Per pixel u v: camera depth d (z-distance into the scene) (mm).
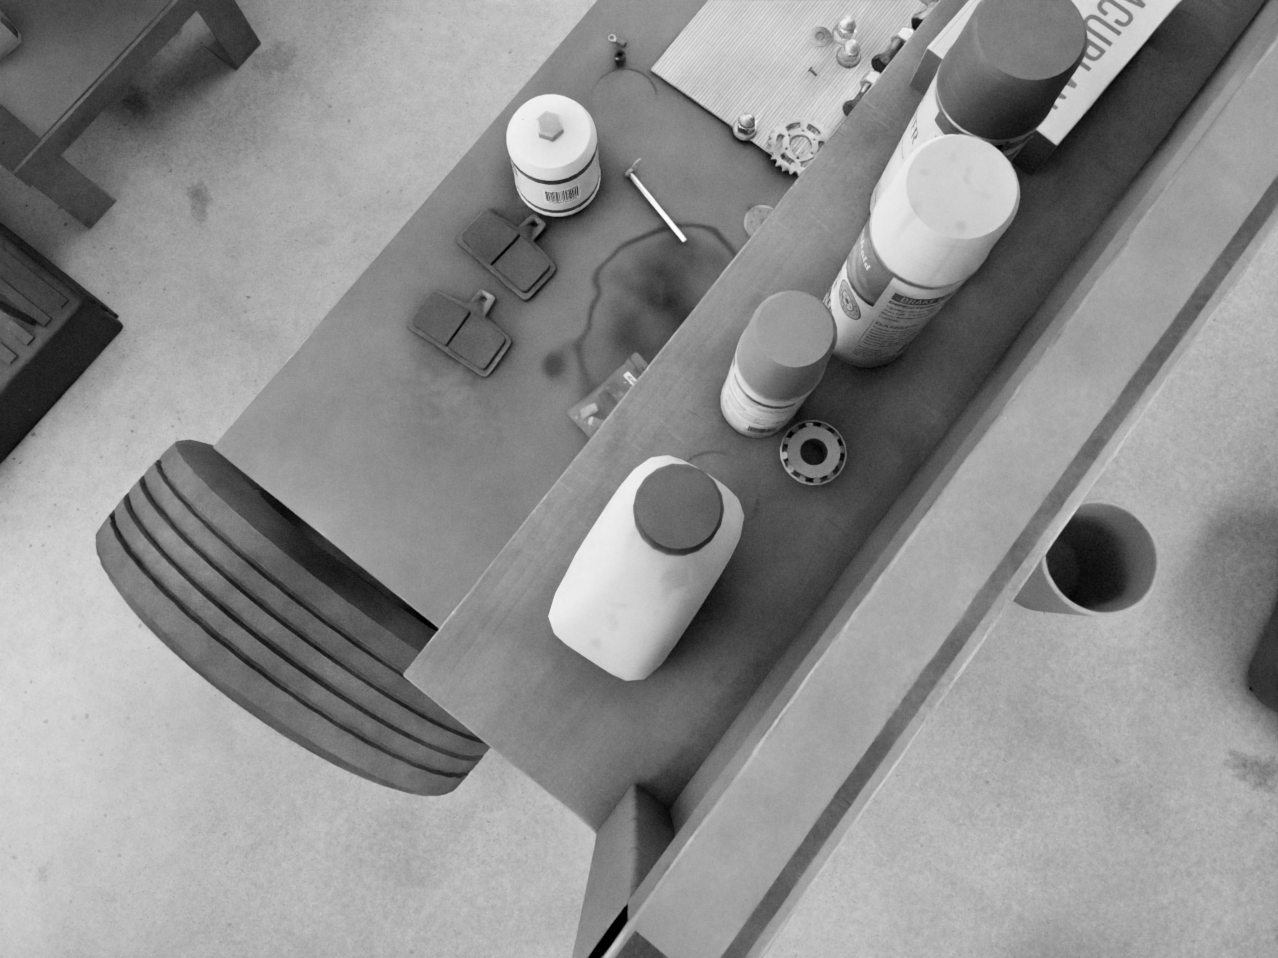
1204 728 1831
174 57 2079
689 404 668
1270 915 1774
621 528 459
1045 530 331
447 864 1796
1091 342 342
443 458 1029
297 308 1982
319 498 1023
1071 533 1837
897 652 324
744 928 309
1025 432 337
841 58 1096
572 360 1047
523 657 639
